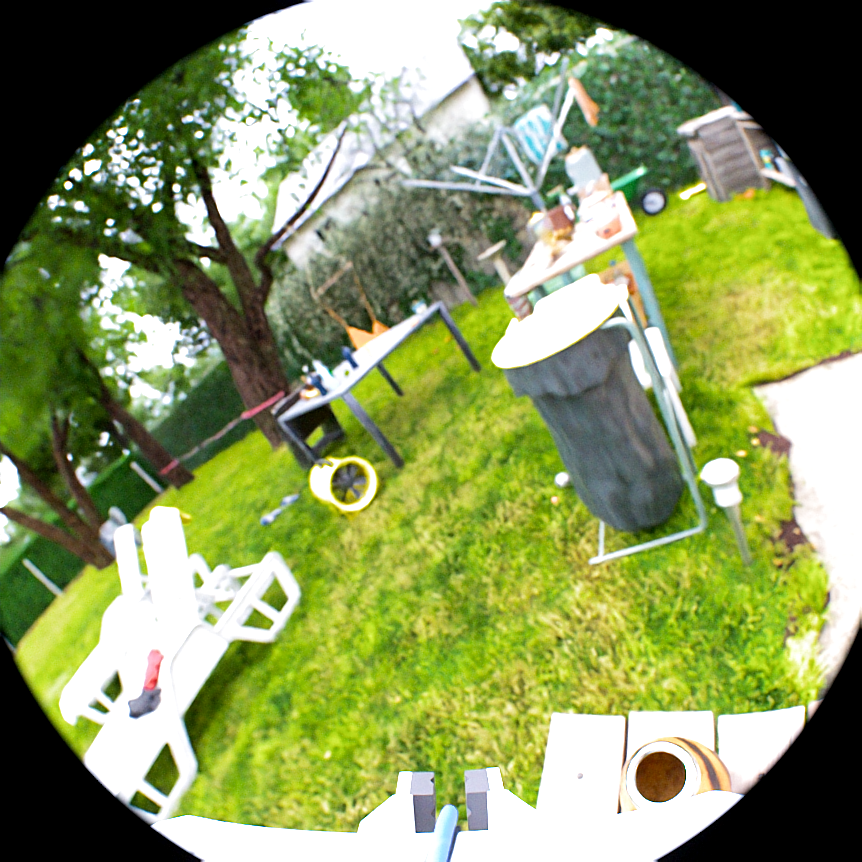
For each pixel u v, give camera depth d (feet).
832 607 2.746
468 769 3.628
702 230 10.751
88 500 30.394
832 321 5.053
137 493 50.369
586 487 4.291
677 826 0.319
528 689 3.960
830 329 5.006
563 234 7.282
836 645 2.504
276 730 5.499
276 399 21.255
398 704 4.729
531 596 4.880
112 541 25.710
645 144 15.887
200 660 6.293
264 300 20.846
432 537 6.830
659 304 8.968
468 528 6.584
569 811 1.086
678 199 15.158
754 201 10.324
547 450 7.004
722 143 10.459
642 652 3.573
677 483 4.126
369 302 26.024
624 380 3.572
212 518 19.048
